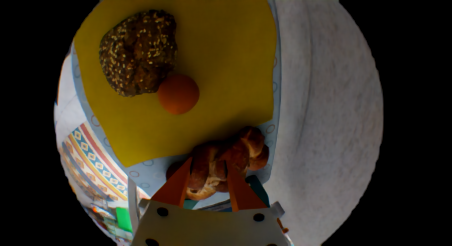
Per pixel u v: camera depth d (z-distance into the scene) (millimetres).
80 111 840
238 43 205
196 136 270
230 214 67
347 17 69
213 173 265
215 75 222
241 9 175
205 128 268
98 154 1124
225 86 237
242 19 185
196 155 249
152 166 279
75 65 118
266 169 426
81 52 114
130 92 163
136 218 691
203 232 51
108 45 114
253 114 286
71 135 859
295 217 392
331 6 92
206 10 164
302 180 337
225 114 266
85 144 1002
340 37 120
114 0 95
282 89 338
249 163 283
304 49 217
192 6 155
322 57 182
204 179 243
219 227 56
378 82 59
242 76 237
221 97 245
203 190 300
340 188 179
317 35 169
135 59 135
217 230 53
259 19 190
